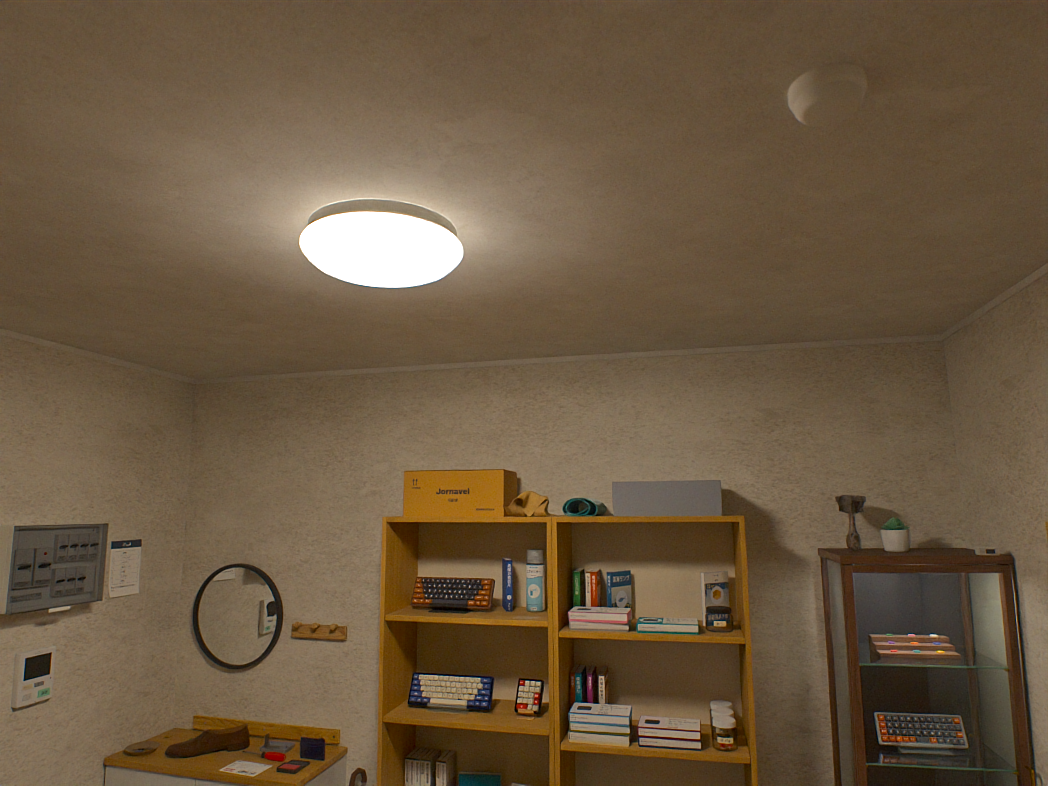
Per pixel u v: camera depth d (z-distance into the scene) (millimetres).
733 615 2213
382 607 2216
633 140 1017
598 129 986
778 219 1302
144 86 867
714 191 1185
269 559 2680
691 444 2347
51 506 2195
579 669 2236
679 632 2004
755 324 2073
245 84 869
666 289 1731
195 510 2804
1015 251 1461
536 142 1022
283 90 884
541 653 2348
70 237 1357
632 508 2087
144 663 2545
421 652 2455
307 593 2615
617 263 1542
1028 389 1662
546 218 1297
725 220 1307
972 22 753
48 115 926
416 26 767
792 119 958
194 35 774
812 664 2137
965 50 802
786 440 2271
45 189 1146
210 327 2065
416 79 865
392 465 2614
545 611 2273
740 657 2136
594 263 1541
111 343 2255
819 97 846
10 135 973
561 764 2020
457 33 780
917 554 1858
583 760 2253
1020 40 781
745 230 1356
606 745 1993
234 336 2178
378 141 1015
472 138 1009
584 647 2315
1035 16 740
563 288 1719
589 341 2281
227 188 1158
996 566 1764
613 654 2287
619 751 1965
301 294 1751
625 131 992
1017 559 1752
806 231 1360
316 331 2125
